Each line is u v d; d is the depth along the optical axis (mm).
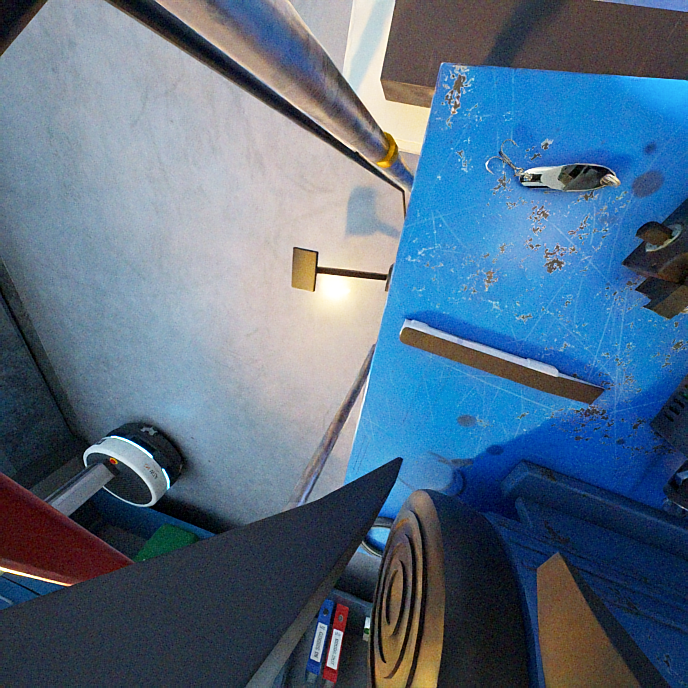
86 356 1580
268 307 1115
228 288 1123
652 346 171
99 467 1497
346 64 564
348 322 1054
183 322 1270
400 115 566
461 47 432
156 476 1582
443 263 180
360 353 1103
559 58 411
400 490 292
